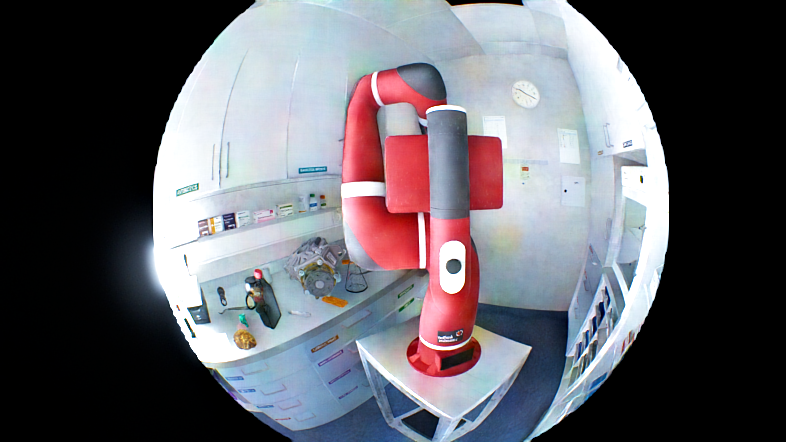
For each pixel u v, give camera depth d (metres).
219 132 0.525
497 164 0.469
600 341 0.504
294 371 0.576
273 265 1.099
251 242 0.950
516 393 0.892
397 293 1.170
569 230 1.579
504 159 1.823
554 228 1.664
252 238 0.957
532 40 1.131
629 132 0.401
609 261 0.829
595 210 1.251
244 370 0.348
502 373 0.402
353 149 0.508
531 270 1.823
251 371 0.381
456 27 1.232
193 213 0.613
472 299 0.467
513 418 0.597
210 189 0.531
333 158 1.086
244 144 0.657
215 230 0.721
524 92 1.564
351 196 0.519
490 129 1.847
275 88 0.721
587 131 1.310
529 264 1.830
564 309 1.627
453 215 0.429
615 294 0.542
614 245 0.804
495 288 2.044
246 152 0.673
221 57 0.309
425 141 0.460
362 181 0.507
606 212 0.948
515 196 1.833
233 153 0.615
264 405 0.292
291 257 0.977
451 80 1.942
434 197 0.442
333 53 0.968
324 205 1.366
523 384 0.966
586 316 0.922
